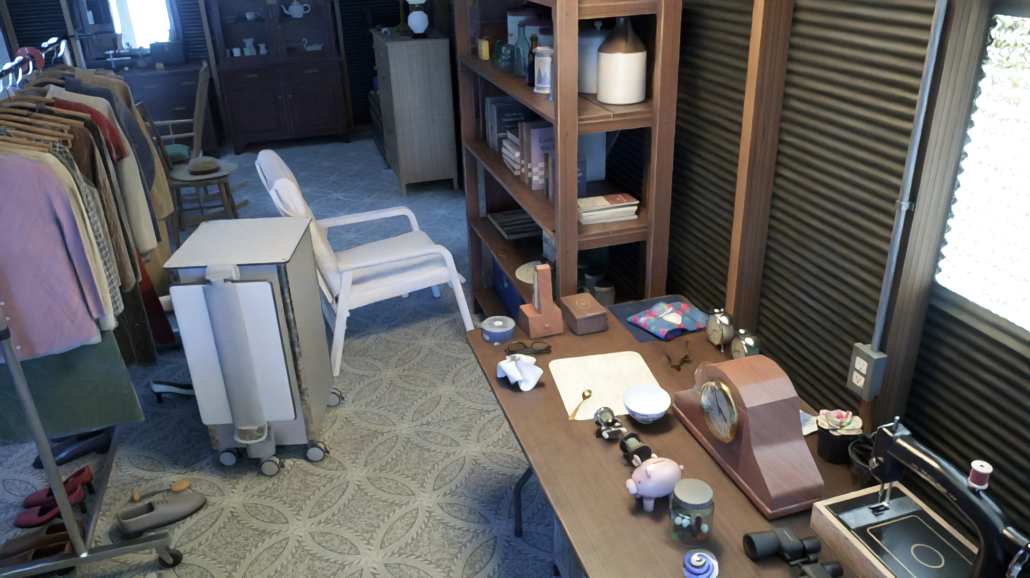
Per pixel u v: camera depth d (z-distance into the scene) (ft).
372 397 11.324
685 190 8.919
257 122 23.352
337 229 17.559
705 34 7.981
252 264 8.754
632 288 10.875
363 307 13.969
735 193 7.896
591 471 5.953
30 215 6.891
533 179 9.873
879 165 5.894
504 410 6.729
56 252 7.102
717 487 5.735
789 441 5.525
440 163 19.384
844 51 6.071
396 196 19.492
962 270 5.298
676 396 6.476
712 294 8.713
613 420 6.200
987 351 5.195
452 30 19.306
